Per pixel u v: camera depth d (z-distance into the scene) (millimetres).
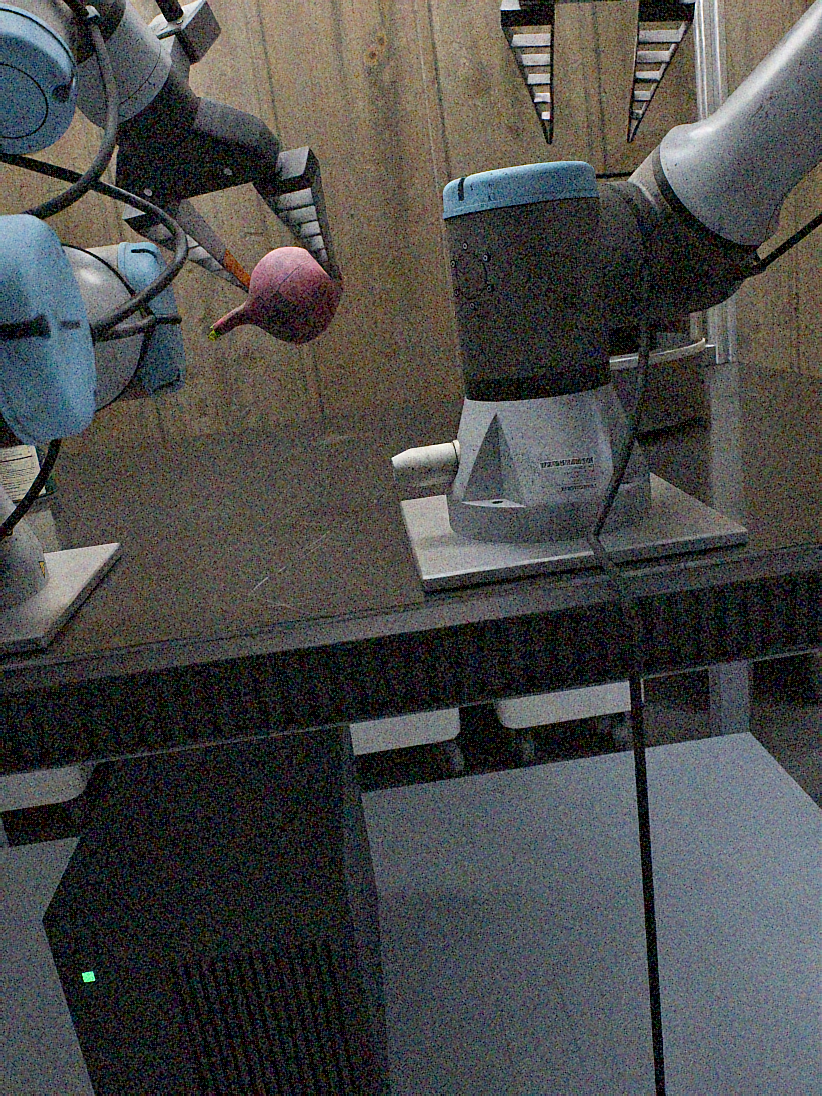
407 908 1064
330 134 1131
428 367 1217
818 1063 790
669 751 1318
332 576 540
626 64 1134
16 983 1025
